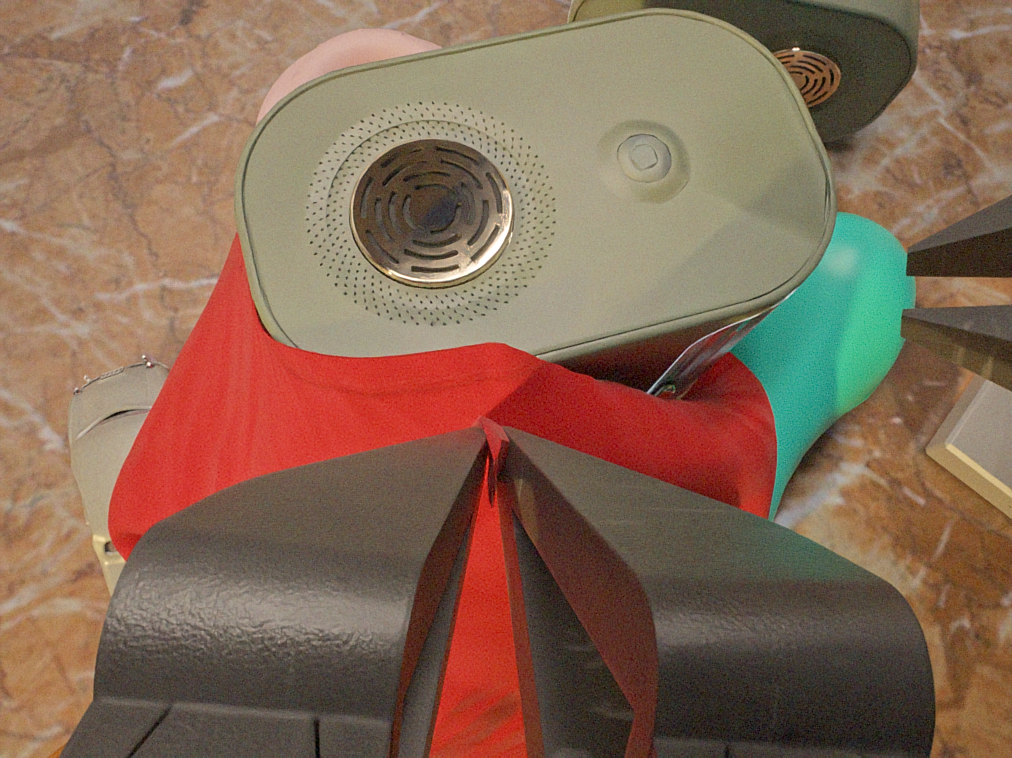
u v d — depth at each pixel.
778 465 0.246
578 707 0.087
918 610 0.284
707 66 0.177
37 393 0.286
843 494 0.294
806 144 0.173
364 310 0.156
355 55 0.294
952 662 0.279
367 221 0.160
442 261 0.159
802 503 0.292
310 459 0.178
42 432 0.282
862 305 0.226
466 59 0.173
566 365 0.161
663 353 0.175
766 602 0.054
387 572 0.052
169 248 0.305
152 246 0.304
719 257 0.164
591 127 0.171
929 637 0.281
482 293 0.160
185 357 0.241
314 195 0.162
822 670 0.052
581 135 0.170
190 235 0.307
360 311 0.155
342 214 0.163
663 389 0.206
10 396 0.285
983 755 0.271
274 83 0.316
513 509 0.109
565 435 0.164
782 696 0.051
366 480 0.076
